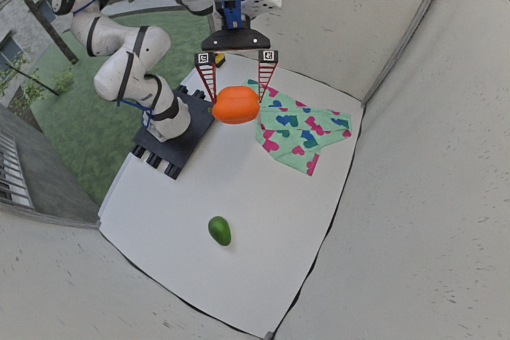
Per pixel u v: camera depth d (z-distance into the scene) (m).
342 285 0.339
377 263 0.259
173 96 0.558
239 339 0.451
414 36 0.342
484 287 0.052
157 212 0.634
